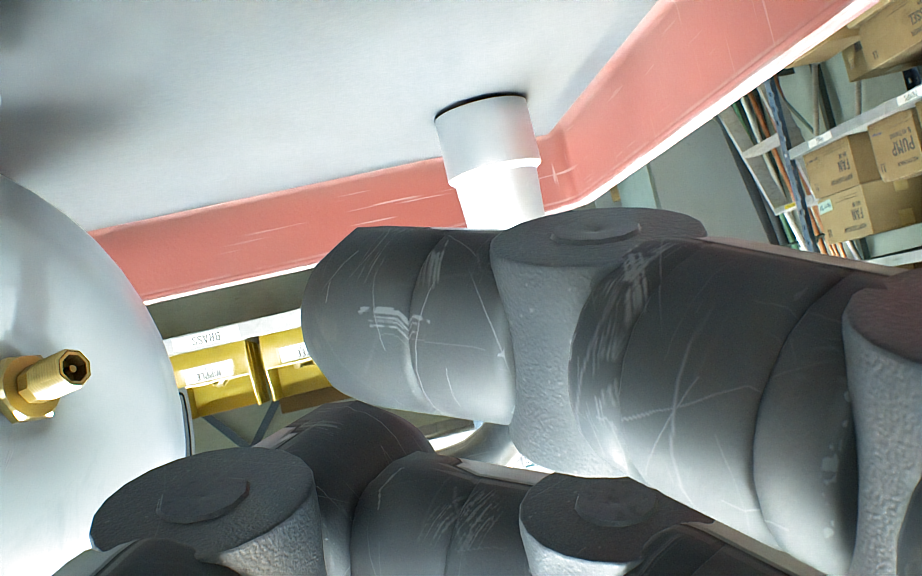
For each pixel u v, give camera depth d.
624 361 0.078
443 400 0.098
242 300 2.139
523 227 0.099
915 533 0.053
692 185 4.314
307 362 1.871
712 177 4.327
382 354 0.099
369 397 0.104
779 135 3.113
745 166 4.199
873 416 0.060
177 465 0.119
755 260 0.076
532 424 0.093
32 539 0.172
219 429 2.087
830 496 0.064
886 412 0.059
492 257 0.093
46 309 0.187
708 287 0.076
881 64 2.582
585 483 0.108
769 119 4.293
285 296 2.150
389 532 0.110
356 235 0.107
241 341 1.775
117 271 0.226
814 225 3.856
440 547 0.106
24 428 0.177
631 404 0.078
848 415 0.063
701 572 0.089
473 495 0.109
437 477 0.113
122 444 0.193
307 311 0.105
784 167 4.254
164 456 0.207
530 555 0.100
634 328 0.078
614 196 5.194
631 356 0.078
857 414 0.062
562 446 0.091
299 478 0.112
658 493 0.104
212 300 2.132
